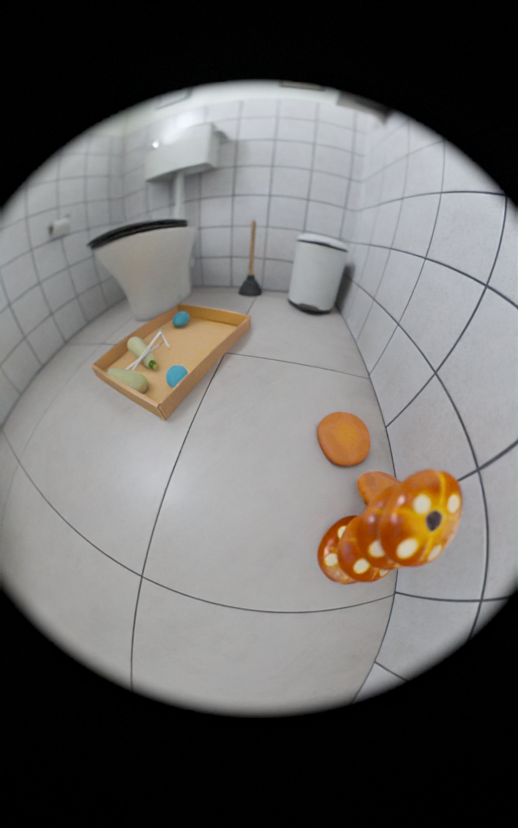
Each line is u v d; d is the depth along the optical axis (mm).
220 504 275
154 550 202
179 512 256
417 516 115
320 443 338
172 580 172
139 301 597
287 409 417
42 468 224
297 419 401
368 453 319
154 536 219
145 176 302
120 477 275
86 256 501
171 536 225
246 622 133
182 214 584
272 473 319
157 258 490
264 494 292
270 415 403
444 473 128
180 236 505
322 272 633
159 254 481
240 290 885
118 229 277
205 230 723
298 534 246
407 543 105
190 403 409
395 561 105
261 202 574
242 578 192
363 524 159
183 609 136
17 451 210
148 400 338
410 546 102
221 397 427
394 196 208
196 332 610
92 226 406
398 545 109
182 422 375
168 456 321
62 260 360
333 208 532
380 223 347
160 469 302
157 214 604
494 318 86
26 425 278
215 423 380
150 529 225
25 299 248
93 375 451
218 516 261
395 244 307
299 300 779
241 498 285
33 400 348
